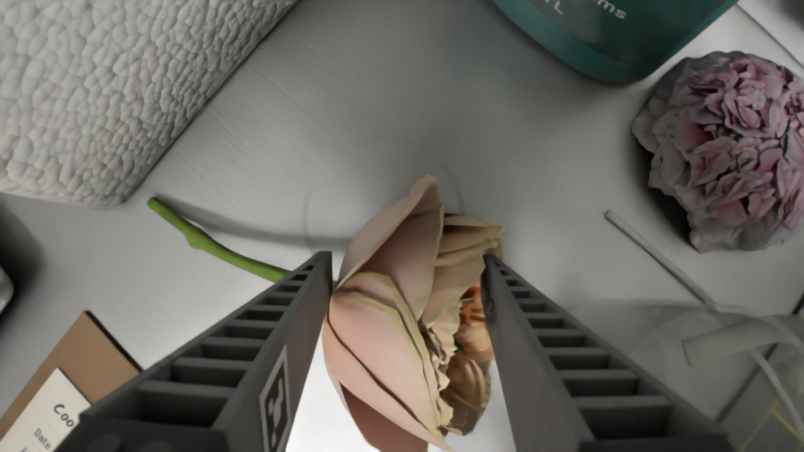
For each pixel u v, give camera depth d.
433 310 0.133
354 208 0.210
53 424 0.203
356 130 0.213
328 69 0.216
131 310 0.210
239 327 0.097
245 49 0.208
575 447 0.062
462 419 0.161
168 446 0.058
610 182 0.207
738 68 0.179
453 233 0.151
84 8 0.124
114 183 0.194
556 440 0.070
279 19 0.214
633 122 0.207
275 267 0.183
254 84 0.217
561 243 0.205
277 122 0.215
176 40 0.167
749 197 0.170
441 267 0.140
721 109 0.176
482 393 0.167
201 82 0.198
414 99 0.213
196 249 0.211
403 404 0.135
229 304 0.209
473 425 0.162
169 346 0.208
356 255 0.143
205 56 0.188
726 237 0.187
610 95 0.210
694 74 0.187
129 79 0.160
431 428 0.135
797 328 0.149
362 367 0.137
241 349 0.088
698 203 0.185
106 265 0.212
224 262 0.210
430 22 0.216
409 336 0.128
